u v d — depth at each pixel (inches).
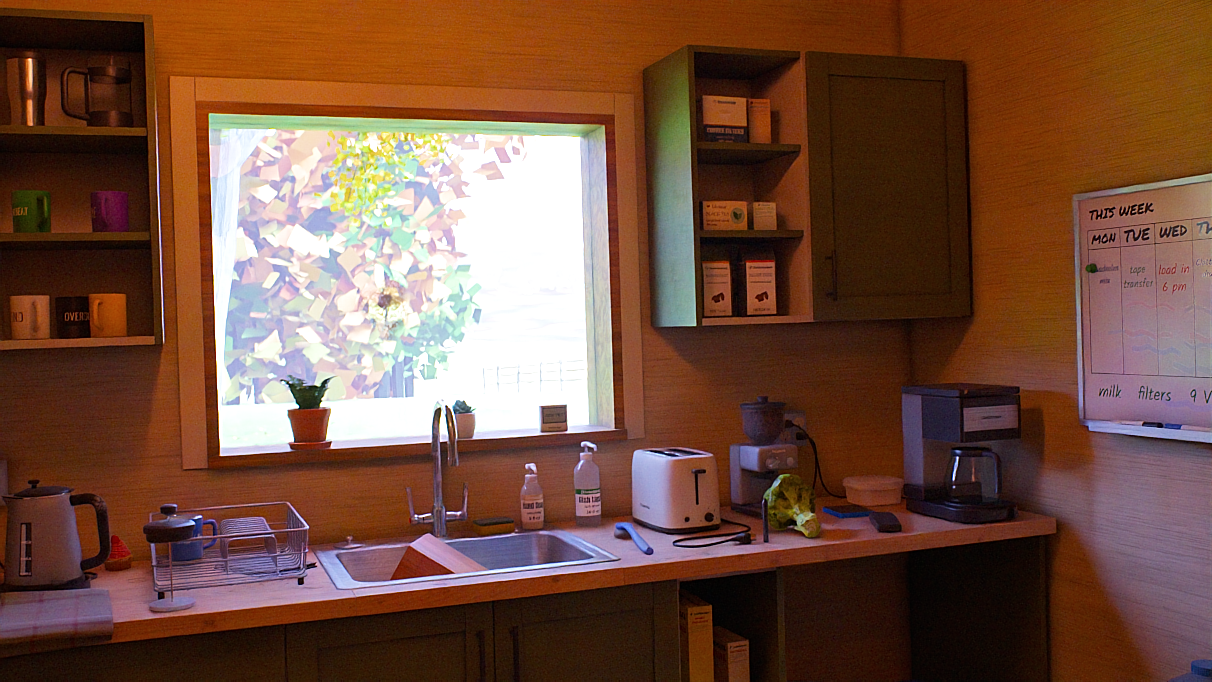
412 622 94.09
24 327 97.38
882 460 138.06
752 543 108.01
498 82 121.58
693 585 124.04
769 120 123.00
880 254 123.46
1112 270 108.04
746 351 131.72
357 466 116.50
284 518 114.01
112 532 108.51
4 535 105.28
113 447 108.55
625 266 126.26
